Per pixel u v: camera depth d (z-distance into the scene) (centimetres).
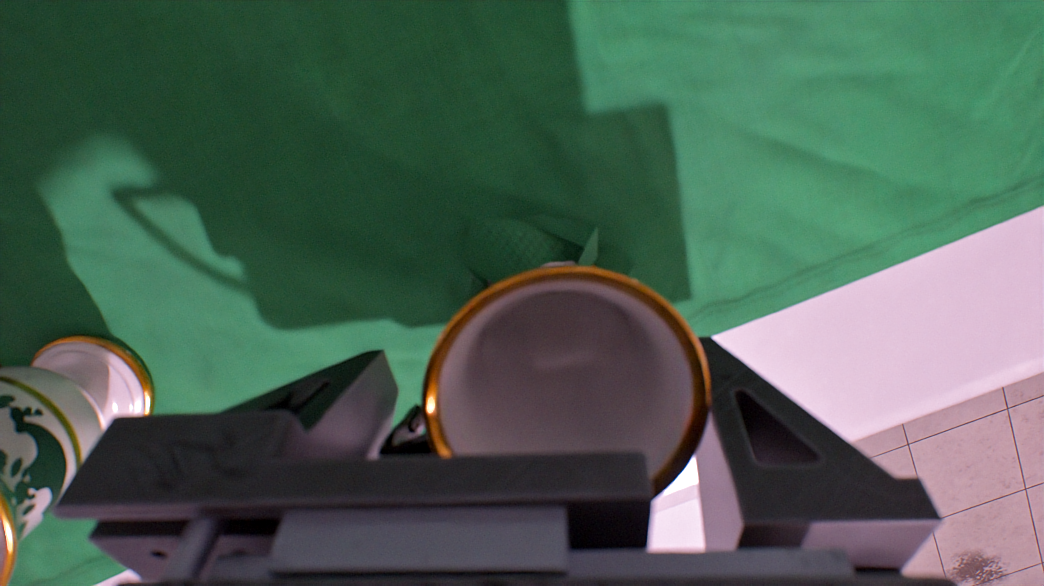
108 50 15.9
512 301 11.5
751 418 11.9
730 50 16.0
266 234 17.3
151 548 9.1
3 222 17.1
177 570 7.9
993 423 114.0
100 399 17.5
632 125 16.5
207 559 8.2
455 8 15.7
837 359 18.6
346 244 17.4
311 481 8.2
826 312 18.1
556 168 16.8
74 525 20.0
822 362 18.6
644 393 13.3
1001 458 116.1
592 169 16.8
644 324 11.8
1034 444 115.3
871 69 16.1
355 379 11.9
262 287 17.7
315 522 8.0
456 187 16.9
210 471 8.5
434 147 16.6
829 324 18.2
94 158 16.7
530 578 6.9
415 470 8.2
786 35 15.9
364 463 8.3
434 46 15.9
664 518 22.3
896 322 18.2
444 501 7.8
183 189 16.9
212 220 17.2
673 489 19.8
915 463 116.3
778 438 11.4
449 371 11.7
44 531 20.0
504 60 16.0
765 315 18.0
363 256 17.5
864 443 115.0
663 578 6.8
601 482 7.7
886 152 16.7
